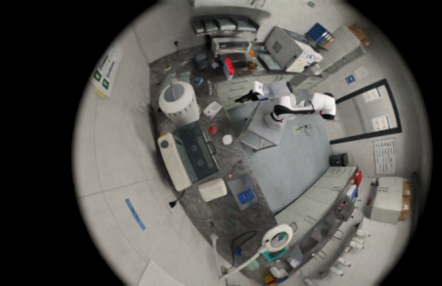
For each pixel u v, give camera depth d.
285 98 0.524
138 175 0.308
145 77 0.484
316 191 1.859
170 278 0.131
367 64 0.742
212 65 0.765
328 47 0.948
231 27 0.479
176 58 0.666
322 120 2.576
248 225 0.824
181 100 0.417
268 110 1.143
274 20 0.575
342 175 1.785
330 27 0.549
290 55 0.843
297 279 0.763
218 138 0.797
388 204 0.620
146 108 0.521
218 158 0.789
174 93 0.398
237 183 0.821
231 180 0.807
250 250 0.807
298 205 1.763
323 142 2.502
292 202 2.040
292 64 0.920
